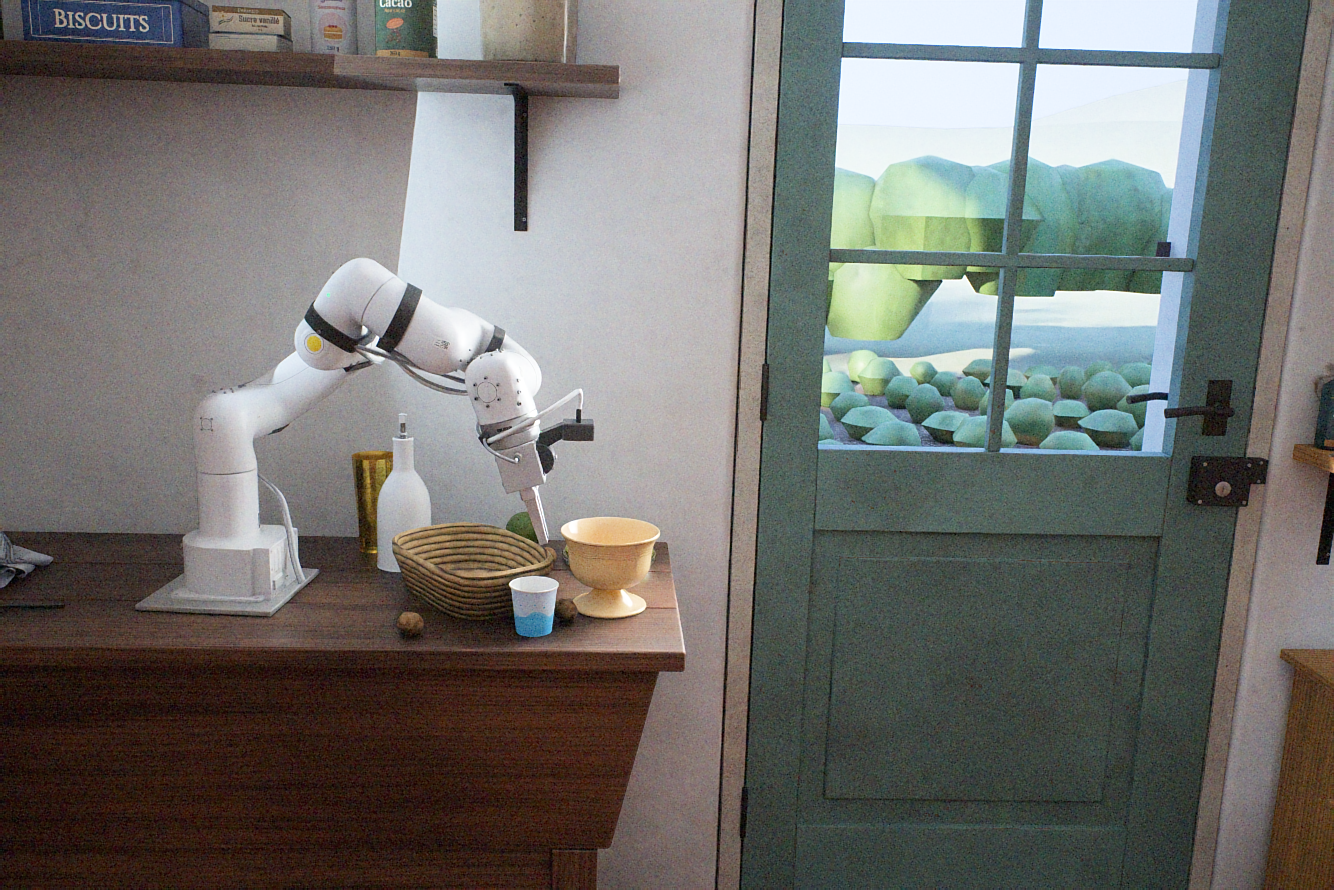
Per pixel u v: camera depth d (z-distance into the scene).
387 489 1.740
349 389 1.963
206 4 1.830
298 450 1.981
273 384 1.663
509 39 1.687
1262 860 2.215
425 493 1.759
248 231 1.903
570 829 1.597
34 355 1.931
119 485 1.981
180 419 1.962
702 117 1.895
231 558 1.568
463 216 1.912
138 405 1.955
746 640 2.088
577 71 1.662
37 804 1.549
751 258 1.949
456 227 1.915
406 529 1.739
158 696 1.489
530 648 1.465
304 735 1.520
